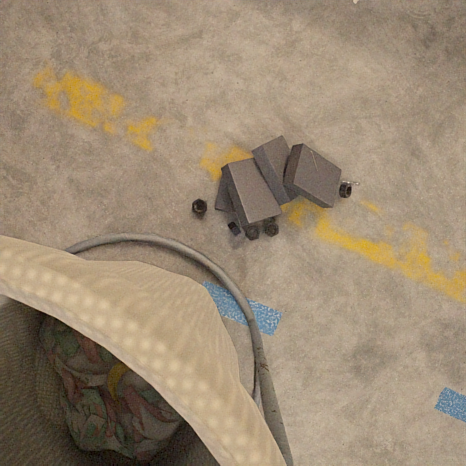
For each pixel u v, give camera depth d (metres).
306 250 0.819
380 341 0.813
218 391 0.209
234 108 0.828
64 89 0.830
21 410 0.745
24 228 0.821
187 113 0.828
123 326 0.204
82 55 0.832
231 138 0.826
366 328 0.814
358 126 0.827
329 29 0.834
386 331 0.813
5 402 0.711
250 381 0.810
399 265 0.818
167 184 0.823
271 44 0.833
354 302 0.815
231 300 0.815
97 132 0.827
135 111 0.828
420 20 0.834
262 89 0.830
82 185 0.824
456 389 0.809
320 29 0.834
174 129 0.827
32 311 0.750
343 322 0.814
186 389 0.202
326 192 0.779
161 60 0.832
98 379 0.722
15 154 0.826
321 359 0.812
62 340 0.748
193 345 0.230
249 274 0.817
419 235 0.819
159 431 0.735
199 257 0.802
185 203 0.822
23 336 0.743
